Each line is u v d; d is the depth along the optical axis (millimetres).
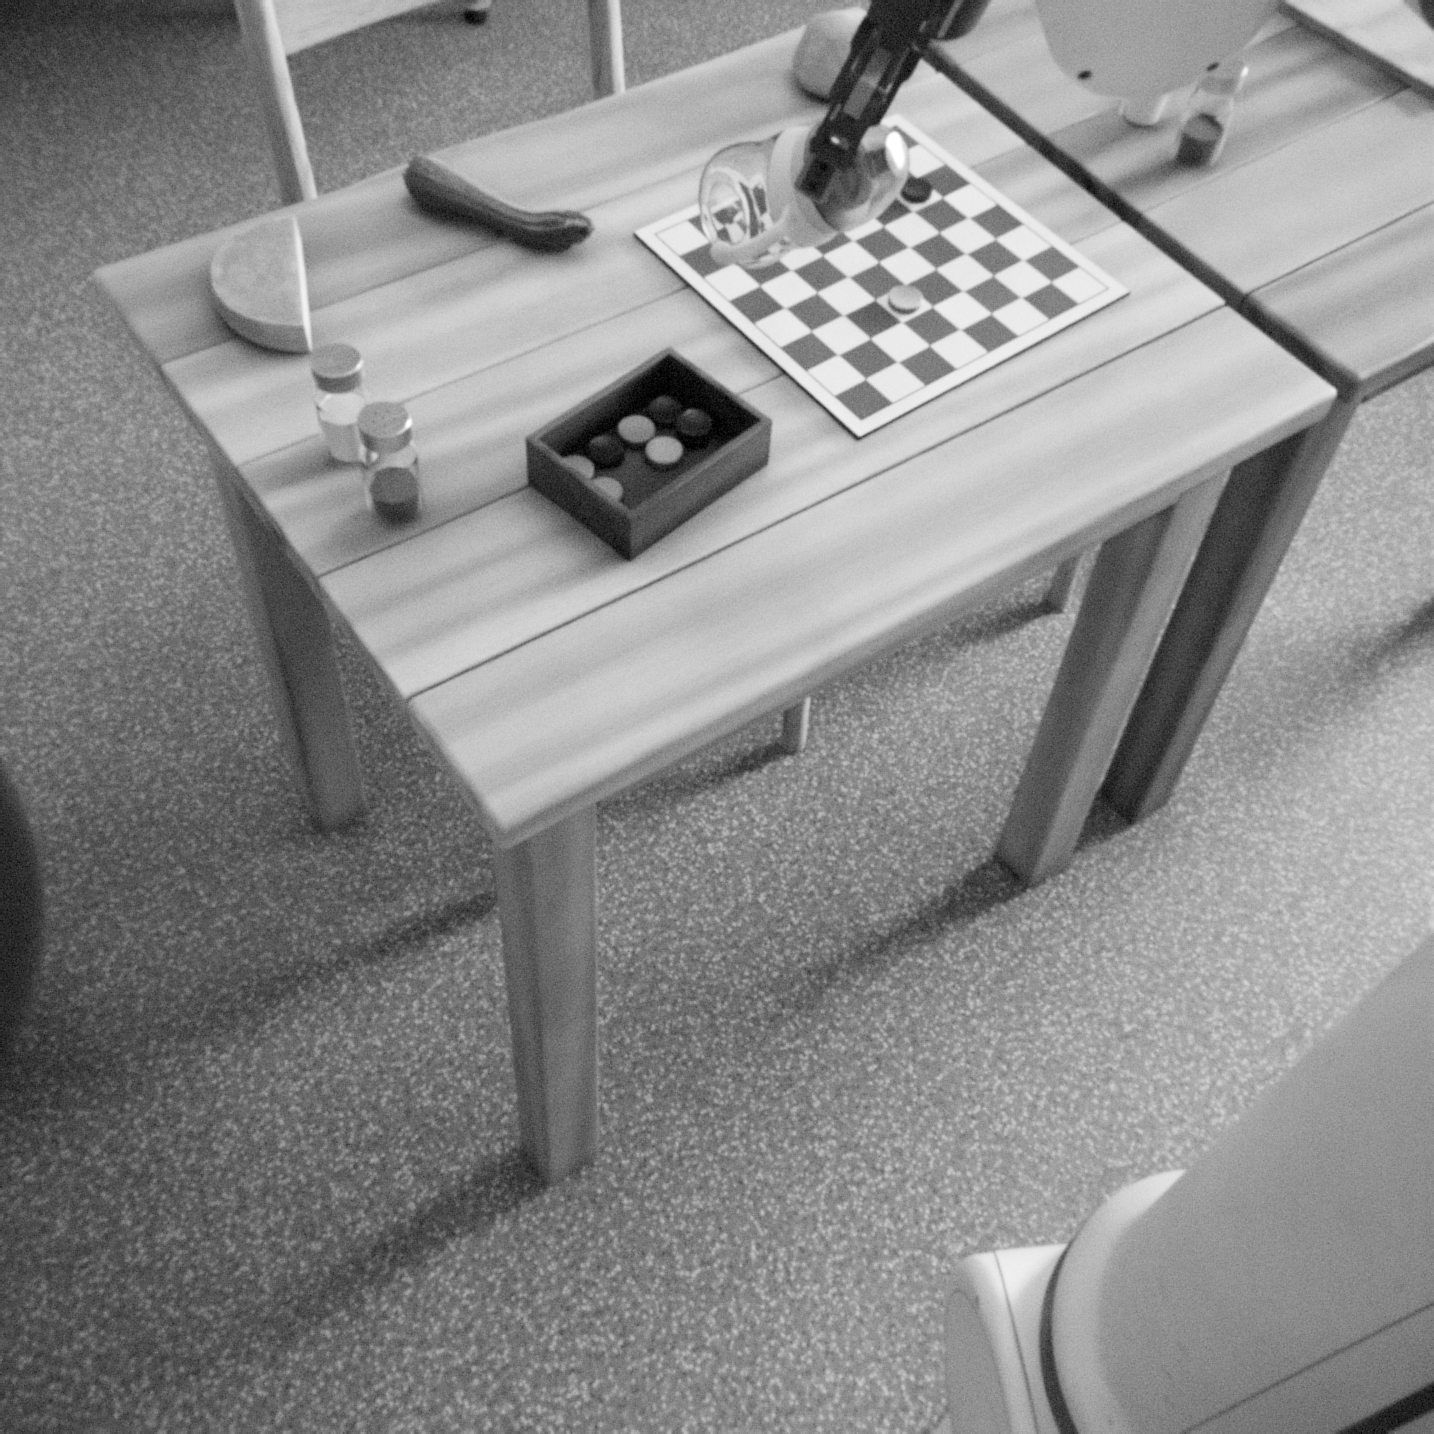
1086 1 716
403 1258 1677
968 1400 887
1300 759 2098
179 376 1333
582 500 1242
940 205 1507
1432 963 468
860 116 942
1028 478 1317
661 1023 1838
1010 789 2048
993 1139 1780
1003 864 1983
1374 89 1641
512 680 1172
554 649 1191
